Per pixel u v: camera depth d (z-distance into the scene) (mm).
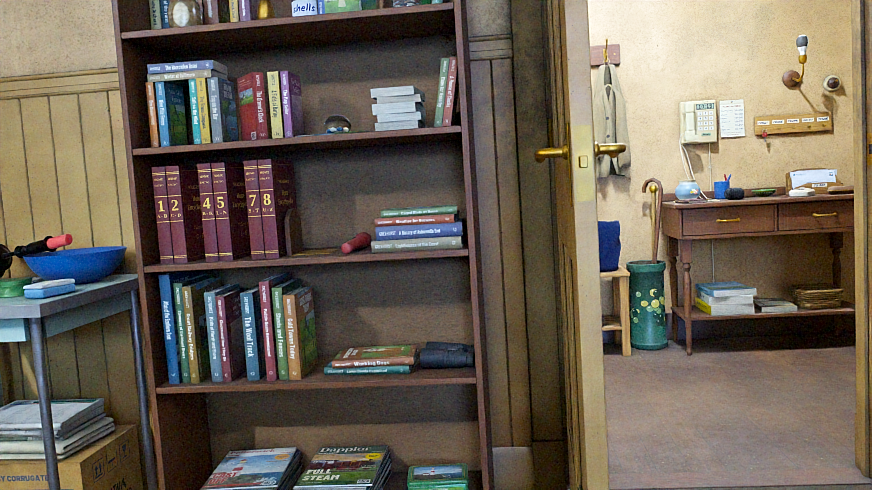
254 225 1835
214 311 1879
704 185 3836
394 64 2023
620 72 3824
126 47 1817
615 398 2965
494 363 2093
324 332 2116
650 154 3848
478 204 2055
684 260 3506
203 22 1929
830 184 3596
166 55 2034
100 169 2157
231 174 1876
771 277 3845
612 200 3891
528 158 2023
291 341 1854
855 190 2067
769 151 3786
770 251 3833
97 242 2180
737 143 3799
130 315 2098
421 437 2116
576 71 1135
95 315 1893
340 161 2064
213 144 1796
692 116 3725
